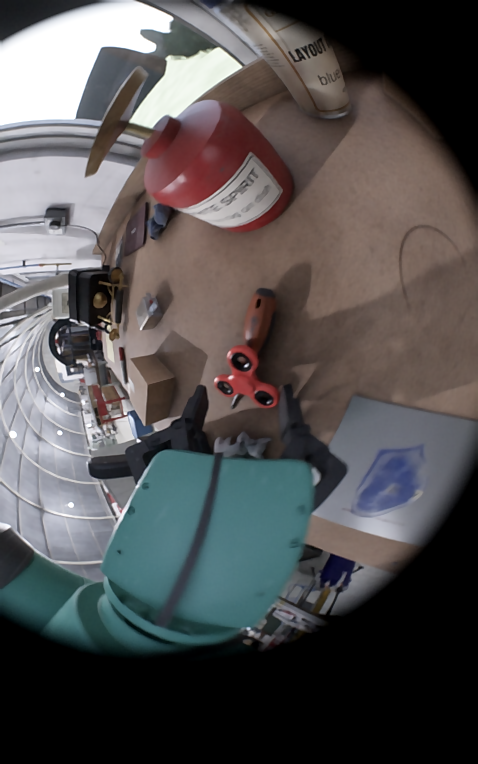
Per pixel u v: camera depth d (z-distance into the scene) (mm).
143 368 287
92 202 442
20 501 1465
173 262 253
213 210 103
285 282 116
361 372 61
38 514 1609
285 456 58
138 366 291
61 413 10435
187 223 213
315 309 96
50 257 949
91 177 303
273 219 107
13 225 358
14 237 483
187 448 87
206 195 84
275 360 131
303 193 76
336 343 82
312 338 100
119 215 443
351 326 70
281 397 108
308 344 103
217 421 198
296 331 112
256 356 125
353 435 54
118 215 442
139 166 226
